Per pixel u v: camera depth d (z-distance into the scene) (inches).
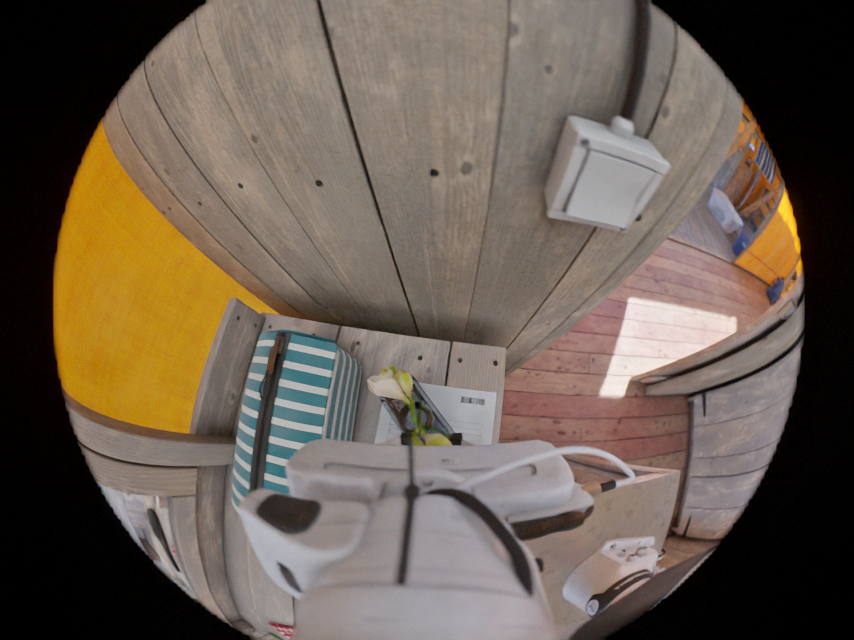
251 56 3.14
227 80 3.58
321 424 9.43
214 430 11.40
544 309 13.04
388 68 3.94
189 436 8.85
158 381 10.57
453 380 14.11
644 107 3.16
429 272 11.68
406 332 20.87
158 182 6.80
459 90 4.29
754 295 44.36
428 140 5.66
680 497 26.82
